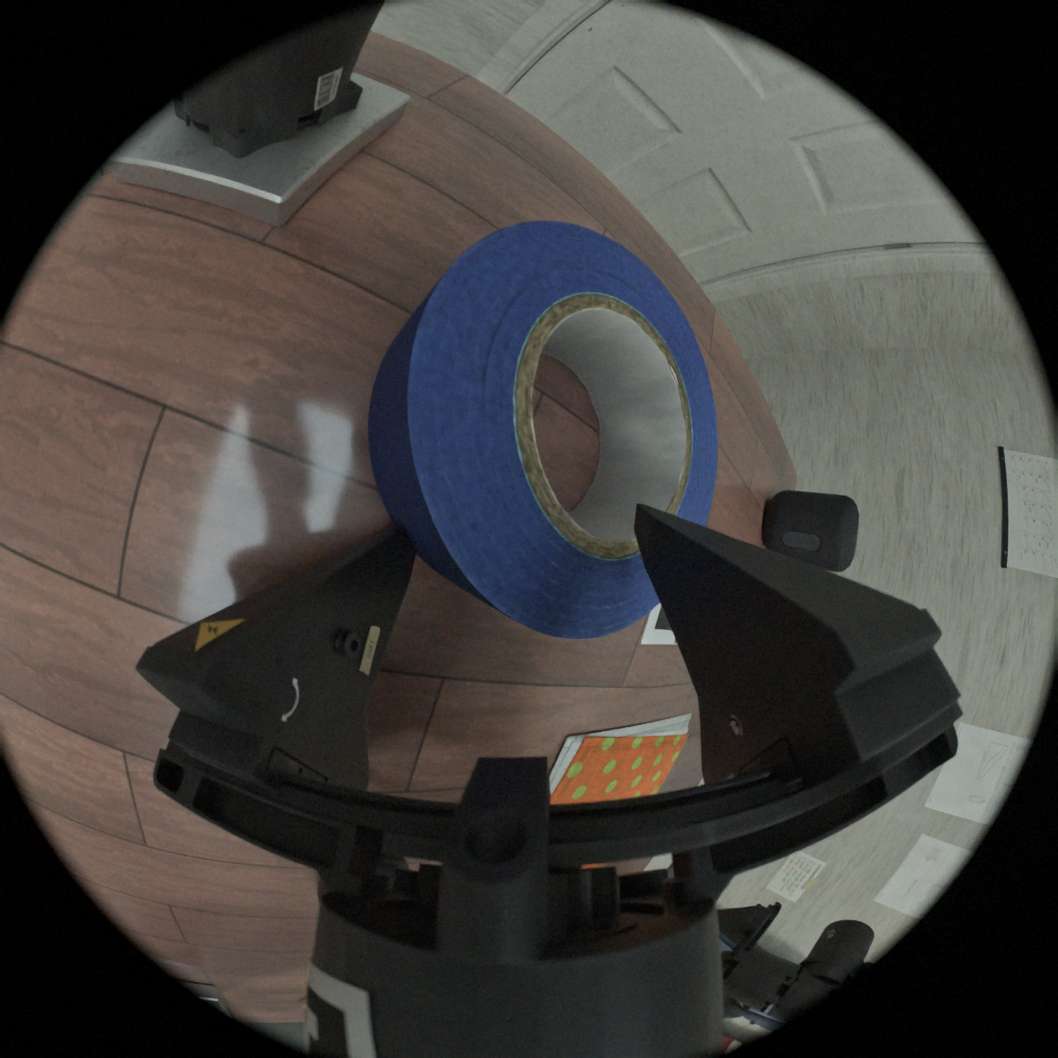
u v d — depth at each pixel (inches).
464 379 2.86
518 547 3.43
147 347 2.29
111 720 2.29
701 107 10.29
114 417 2.21
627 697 8.43
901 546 20.24
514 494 3.32
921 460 19.00
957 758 9.35
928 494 18.20
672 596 3.27
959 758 9.17
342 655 2.80
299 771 2.06
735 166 14.45
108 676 2.34
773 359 35.38
